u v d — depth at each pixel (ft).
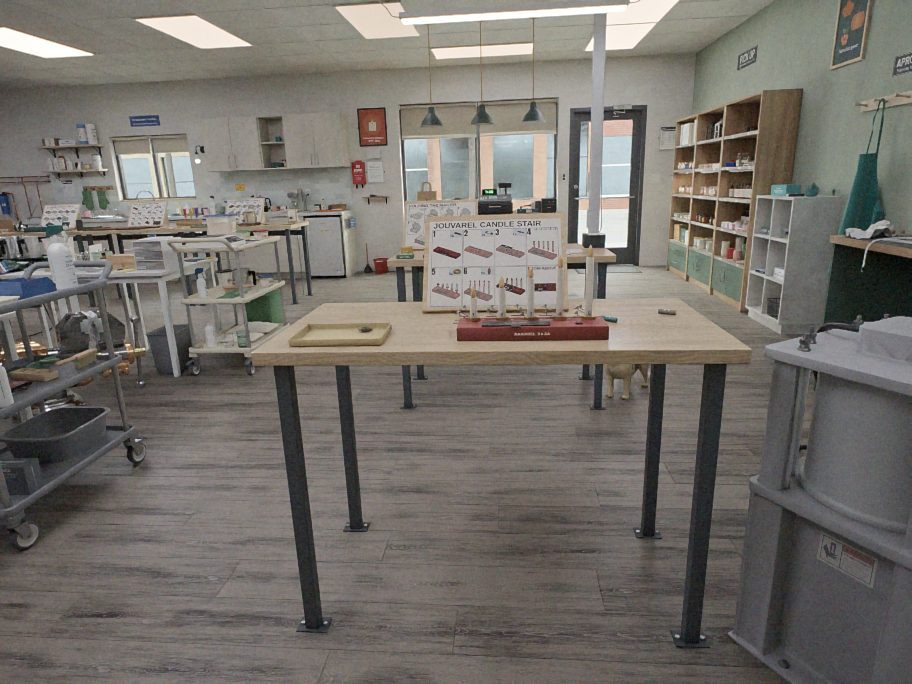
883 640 4.086
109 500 7.980
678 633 5.310
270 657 5.219
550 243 5.937
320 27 18.534
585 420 10.063
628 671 4.942
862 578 4.353
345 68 25.186
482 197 19.330
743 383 11.560
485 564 6.382
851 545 4.391
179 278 27.342
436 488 7.999
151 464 8.991
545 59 24.739
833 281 10.473
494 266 5.922
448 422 10.177
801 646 4.903
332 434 9.850
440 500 7.694
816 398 4.545
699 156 21.410
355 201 27.342
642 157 25.705
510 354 4.498
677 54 24.473
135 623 5.687
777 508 4.670
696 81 24.395
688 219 22.630
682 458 8.603
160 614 5.796
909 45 11.517
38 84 26.412
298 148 25.846
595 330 4.671
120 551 6.837
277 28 18.478
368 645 5.316
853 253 10.312
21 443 7.805
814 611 4.747
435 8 16.928
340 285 24.471
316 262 26.208
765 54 17.899
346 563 6.479
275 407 11.147
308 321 5.691
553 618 5.565
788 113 15.828
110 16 16.621
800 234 14.183
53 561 6.693
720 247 19.550
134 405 11.506
